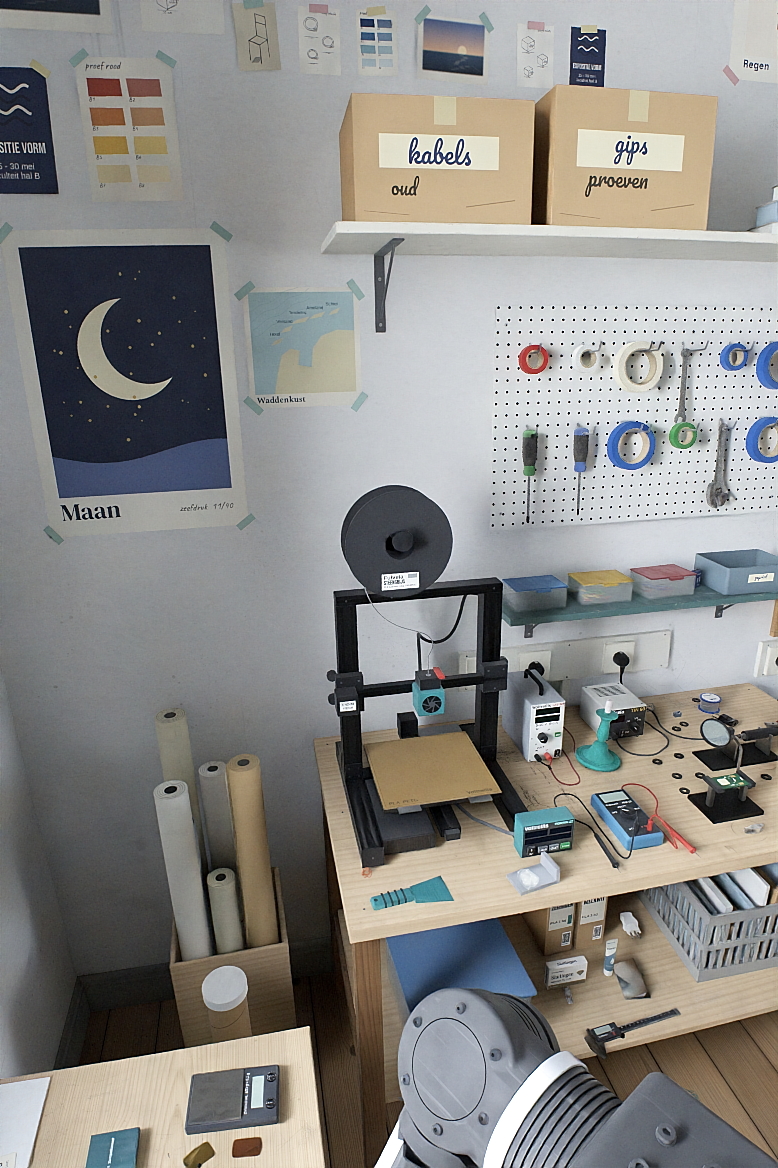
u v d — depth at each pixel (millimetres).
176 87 1207
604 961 1592
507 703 1630
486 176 1147
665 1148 385
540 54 1304
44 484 1378
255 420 1424
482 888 1173
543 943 1608
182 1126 837
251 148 1263
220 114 1235
